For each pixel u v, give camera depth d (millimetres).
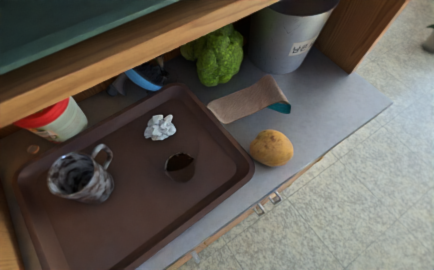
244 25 684
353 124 529
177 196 452
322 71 602
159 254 410
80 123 499
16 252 402
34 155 498
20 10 180
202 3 190
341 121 533
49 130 444
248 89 573
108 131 516
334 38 576
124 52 167
